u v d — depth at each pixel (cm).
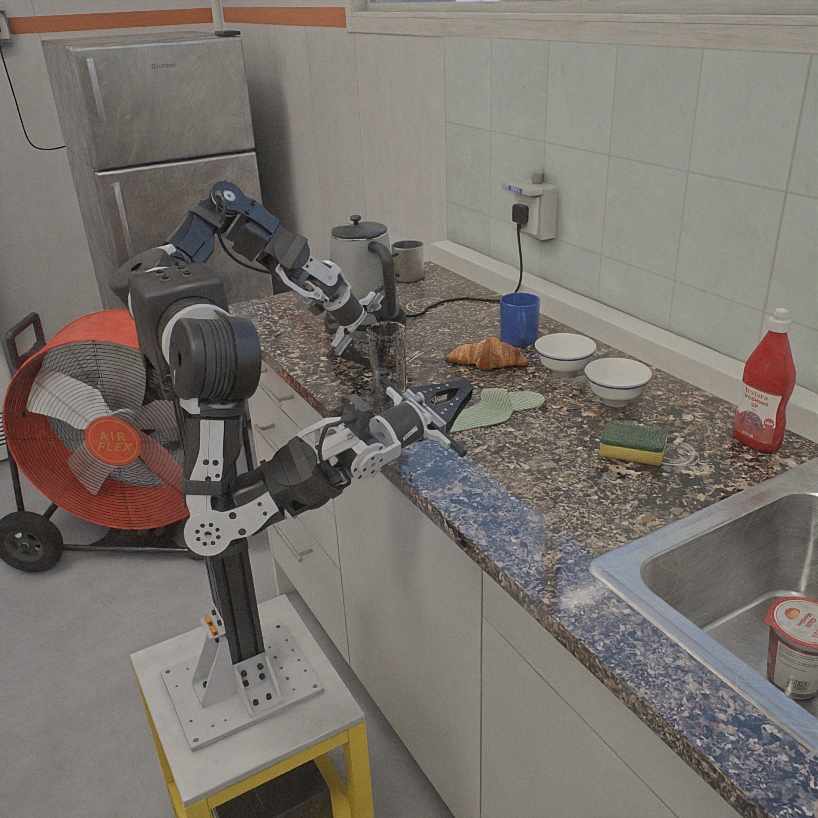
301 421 170.4
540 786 117.6
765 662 108.4
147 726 194.1
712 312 143.9
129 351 232.6
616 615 93.5
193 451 98.9
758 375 119.9
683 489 115.8
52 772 183.6
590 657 89.0
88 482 252.8
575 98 159.4
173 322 100.2
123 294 117.9
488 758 131.6
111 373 233.5
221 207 132.0
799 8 119.8
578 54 155.5
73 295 335.9
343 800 157.9
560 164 168.5
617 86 149.0
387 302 161.7
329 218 282.3
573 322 170.1
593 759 102.2
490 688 123.6
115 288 118.0
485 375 151.9
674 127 140.1
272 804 146.5
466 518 111.6
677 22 134.1
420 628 142.5
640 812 96.0
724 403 138.5
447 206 211.5
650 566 102.7
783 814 70.7
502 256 195.8
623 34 144.8
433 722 149.7
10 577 246.4
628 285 160.6
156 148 263.6
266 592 235.8
